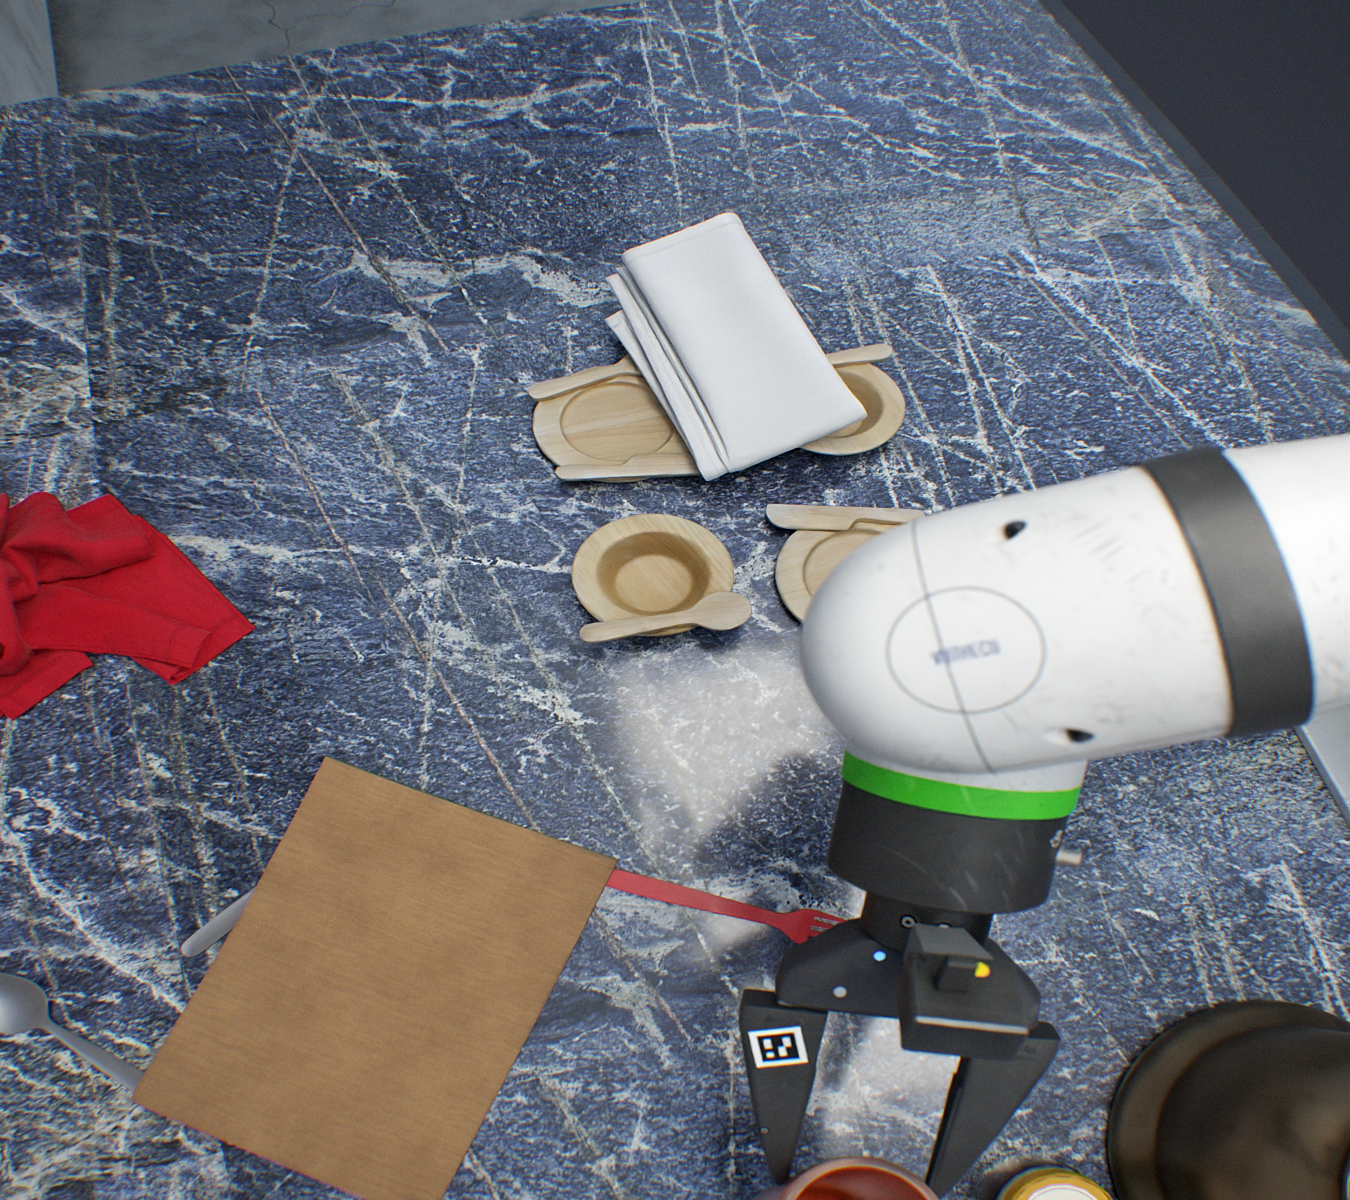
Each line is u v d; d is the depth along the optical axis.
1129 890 0.703
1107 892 0.702
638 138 1.011
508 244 0.943
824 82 1.060
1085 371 0.898
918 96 1.055
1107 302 0.935
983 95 1.060
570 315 0.907
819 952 0.468
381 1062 0.638
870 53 1.085
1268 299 0.946
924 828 0.426
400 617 0.779
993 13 1.128
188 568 0.789
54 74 2.329
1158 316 0.930
